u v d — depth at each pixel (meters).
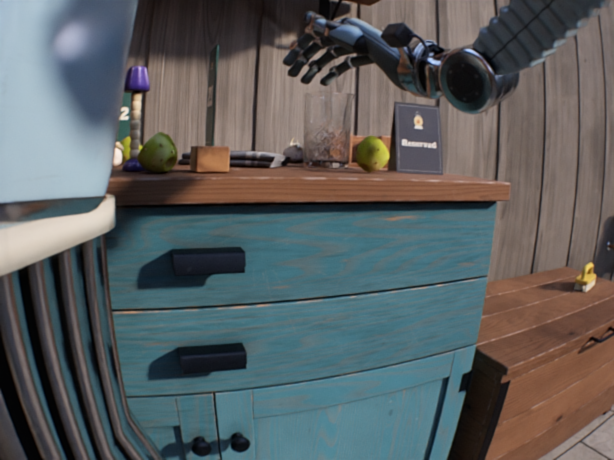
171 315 0.572
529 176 1.548
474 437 0.890
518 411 0.886
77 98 0.209
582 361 0.979
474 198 0.702
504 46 0.318
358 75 1.208
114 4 0.229
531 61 0.308
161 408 0.586
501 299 1.240
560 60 1.545
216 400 0.617
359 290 0.675
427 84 0.403
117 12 0.235
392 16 1.219
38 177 0.186
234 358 0.582
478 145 1.419
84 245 0.260
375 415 0.750
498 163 1.461
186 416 0.603
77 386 0.242
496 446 0.885
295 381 0.662
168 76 1.022
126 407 0.317
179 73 1.031
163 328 0.570
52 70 0.179
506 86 0.356
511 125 1.469
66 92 0.197
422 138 0.815
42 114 0.179
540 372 0.886
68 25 0.184
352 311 0.677
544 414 0.951
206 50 1.045
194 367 0.561
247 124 1.121
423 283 0.721
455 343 0.780
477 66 0.343
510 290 1.325
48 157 0.192
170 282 0.564
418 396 0.782
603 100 1.721
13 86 0.154
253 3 1.064
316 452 0.717
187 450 0.613
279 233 0.611
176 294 0.570
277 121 1.150
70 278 0.236
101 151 0.249
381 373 0.724
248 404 0.639
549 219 1.642
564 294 1.263
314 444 0.711
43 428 0.187
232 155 0.774
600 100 1.708
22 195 0.176
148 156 0.549
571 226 1.723
